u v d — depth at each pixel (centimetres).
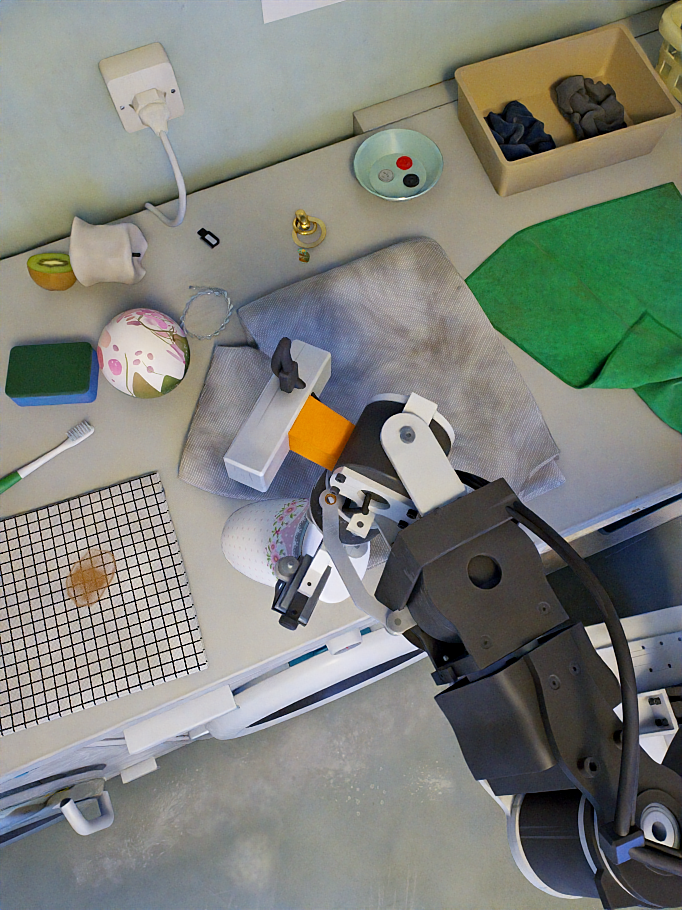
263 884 145.1
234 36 82.1
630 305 86.7
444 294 81.8
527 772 33.4
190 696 72.7
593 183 93.5
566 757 32.1
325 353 42.7
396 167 94.8
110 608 75.0
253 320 82.1
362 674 131.8
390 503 39.6
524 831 36.7
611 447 80.5
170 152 78.5
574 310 86.1
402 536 36.0
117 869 146.7
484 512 36.4
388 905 143.2
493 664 36.1
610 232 90.4
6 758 70.7
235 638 74.2
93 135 86.0
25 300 89.5
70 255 83.9
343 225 92.2
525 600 35.7
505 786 37.0
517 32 98.3
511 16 95.5
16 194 89.0
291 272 89.9
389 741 153.9
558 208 92.3
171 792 151.5
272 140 97.8
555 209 92.2
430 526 35.9
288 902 143.9
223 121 91.8
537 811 36.2
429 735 154.1
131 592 75.5
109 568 76.5
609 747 33.1
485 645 34.5
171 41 79.6
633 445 80.6
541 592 36.0
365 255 90.5
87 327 87.9
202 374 85.2
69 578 76.3
